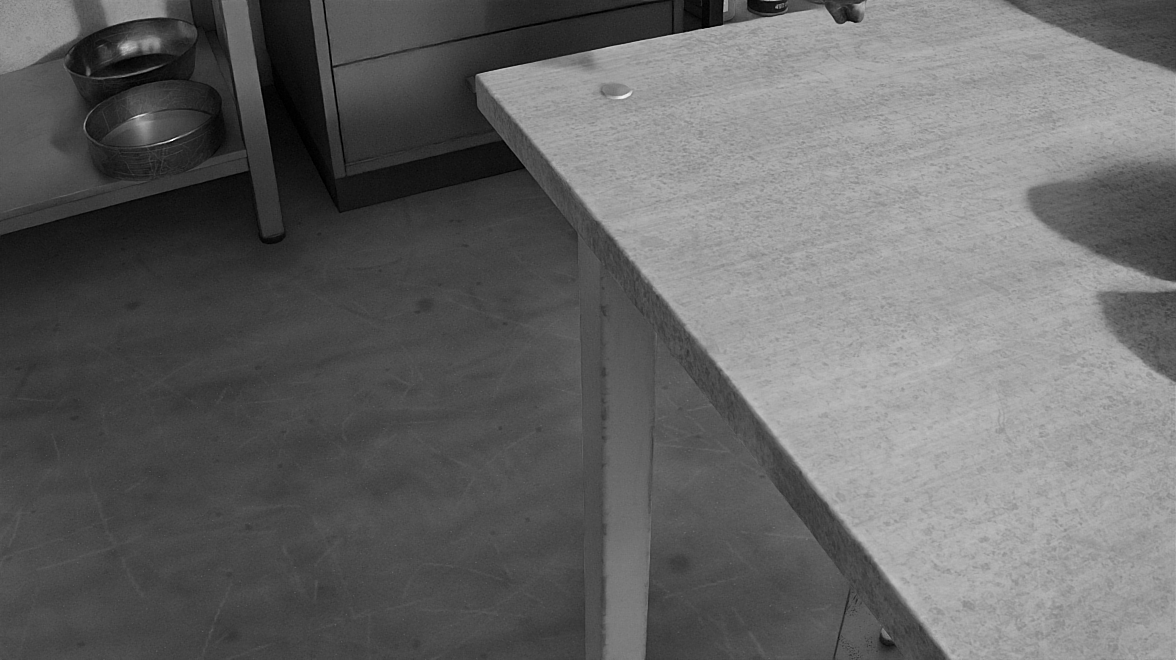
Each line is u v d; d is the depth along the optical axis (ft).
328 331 5.500
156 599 4.317
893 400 1.267
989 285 1.413
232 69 5.500
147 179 5.577
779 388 1.292
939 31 1.963
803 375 1.306
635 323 2.021
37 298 5.824
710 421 4.920
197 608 4.280
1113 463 1.169
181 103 6.032
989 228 1.506
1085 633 1.007
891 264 1.455
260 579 4.381
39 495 4.754
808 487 1.187
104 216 6.375
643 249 1.503
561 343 5.353
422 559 4.429
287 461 4.860
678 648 4.054
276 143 6.864
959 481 1.168
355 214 6.239
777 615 4.134
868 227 1.518
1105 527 1.103
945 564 1.087
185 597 4.322
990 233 1.497
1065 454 1.185
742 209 1.562
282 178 6.559
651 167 1.651
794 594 4.201
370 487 4.728
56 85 6.475
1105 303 1.374
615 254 1.527
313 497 4.698
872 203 1.561
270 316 5.609
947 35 1.951
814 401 1.273
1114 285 1.401
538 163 1.715
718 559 4.352
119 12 6.844
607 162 1.666
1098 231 1.491
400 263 5.881
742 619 4.132
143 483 4.792
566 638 4.117
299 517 4.618
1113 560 1.070
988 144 1.669
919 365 1.308
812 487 1.181
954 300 1.394
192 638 4.173
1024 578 1.065
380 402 5.111
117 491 4.760
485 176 6.440
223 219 6.275
